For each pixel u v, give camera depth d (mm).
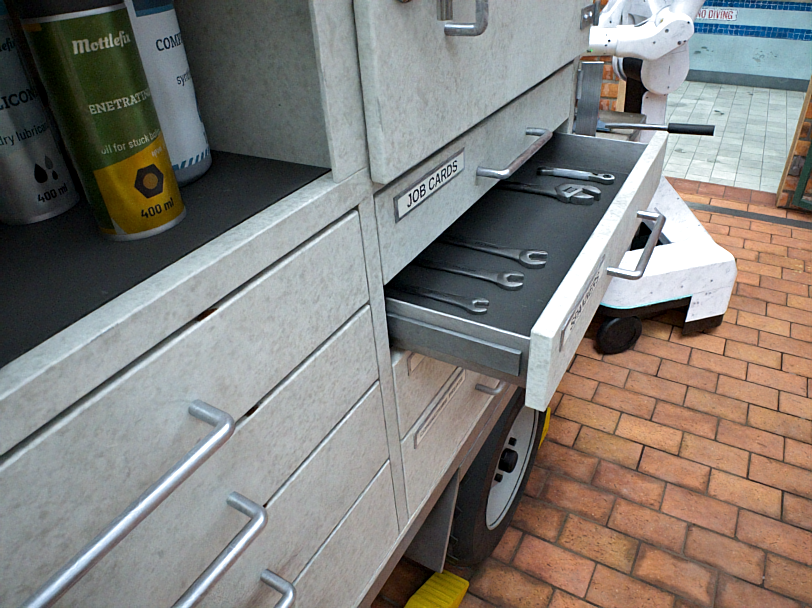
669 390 1985
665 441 1794
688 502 1599
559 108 956
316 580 605
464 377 857
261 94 492
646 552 1482
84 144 357
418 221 606
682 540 1502
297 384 485
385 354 617
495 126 728
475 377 912
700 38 5358
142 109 367
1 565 284
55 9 311
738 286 2499
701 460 1720
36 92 419
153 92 425
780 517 1533
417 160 531
